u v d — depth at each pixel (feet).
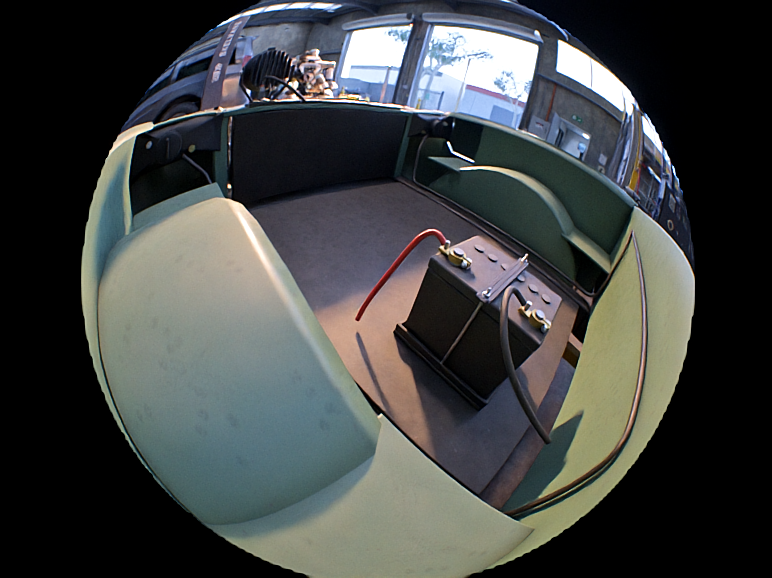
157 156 1.416
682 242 2.773
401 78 24.437
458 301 1.386
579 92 11.441
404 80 24.319
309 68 31.435
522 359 1.181
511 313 1.207
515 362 1.219
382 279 1.683
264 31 23.384
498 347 1.278
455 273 1.355
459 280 1.334
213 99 5.132
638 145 3.419
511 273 1.438
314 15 23.065
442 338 1.572
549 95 14.371
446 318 1.493
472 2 10.911
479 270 1.430
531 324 1.163
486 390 1.432
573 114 13.546
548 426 2.867
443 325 1.529
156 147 1.339
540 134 16.829
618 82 5.709
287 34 27.720
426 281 1.511
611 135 11.553
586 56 7.220
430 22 17.158
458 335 1.466
